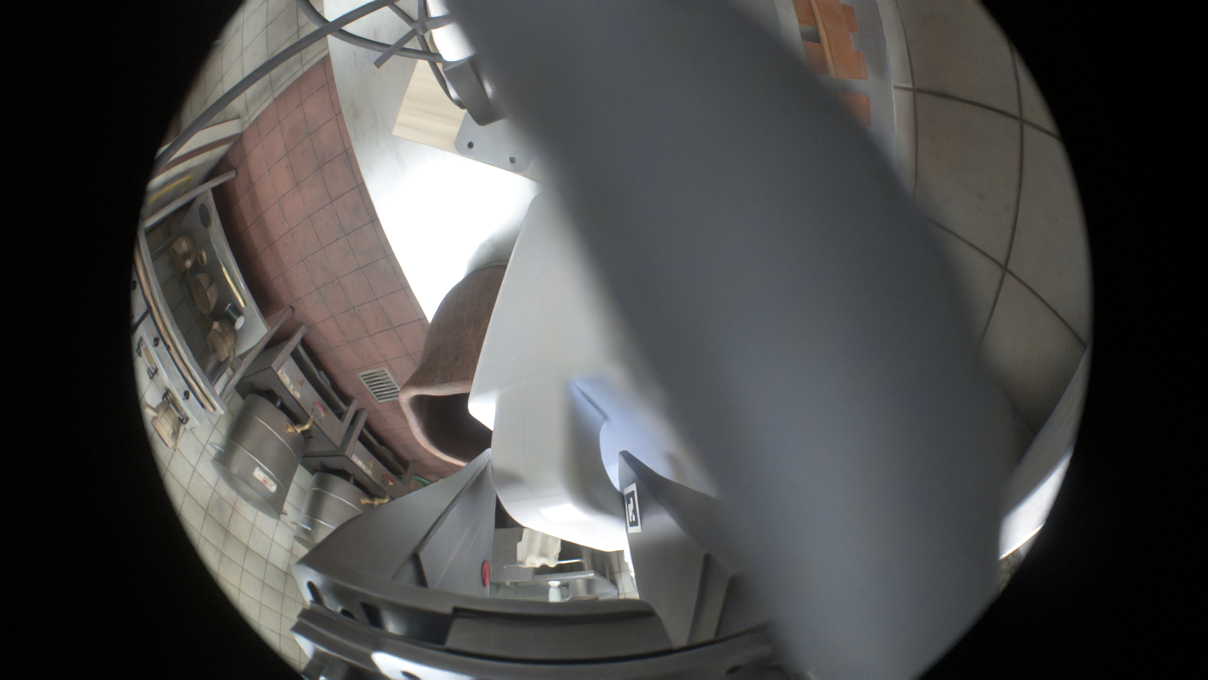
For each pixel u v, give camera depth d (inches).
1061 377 3.29
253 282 40.77
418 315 50.81
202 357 29.87
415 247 12.44
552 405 3.91
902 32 6.88
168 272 20.56
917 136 9.47
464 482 3.05
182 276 24.81
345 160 35.78
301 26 20.85
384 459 64.23
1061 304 3.41
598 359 4.11
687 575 2.14
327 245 41.61
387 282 46.94
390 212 11.47
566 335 4.65
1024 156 3.86
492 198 11.97
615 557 69.08
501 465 3.65
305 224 38.83
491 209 12.19
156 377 13.51
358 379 56.05
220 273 30.01
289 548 35.41
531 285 6.09
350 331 50.29
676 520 2.53
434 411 9.42
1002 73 3.00
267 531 31.81
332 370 54.10
